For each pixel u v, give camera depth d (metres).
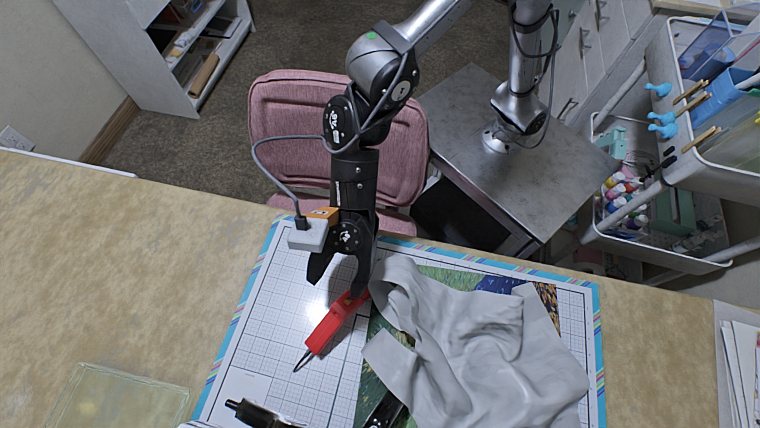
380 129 0.423
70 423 0.491
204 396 0.503
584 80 1.215
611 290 0.580
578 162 0.765
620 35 1.022
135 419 0.494
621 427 0.484
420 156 0.743
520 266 0.595
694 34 0.814
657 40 0.810
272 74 0.699
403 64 0.344
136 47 1.375
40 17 1.243
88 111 1.508
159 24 1.639
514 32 0.450
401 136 0.724
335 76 0.688
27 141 1.285
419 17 0.355
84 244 0.627
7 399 0.505
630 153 1.101
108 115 1.610
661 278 1.023
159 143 1.660
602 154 0.775
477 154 0.777
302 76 0.691
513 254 0.782
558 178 0.745
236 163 1.598
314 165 0.879
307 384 0.510
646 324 0.552
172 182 1.550
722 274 0.911
